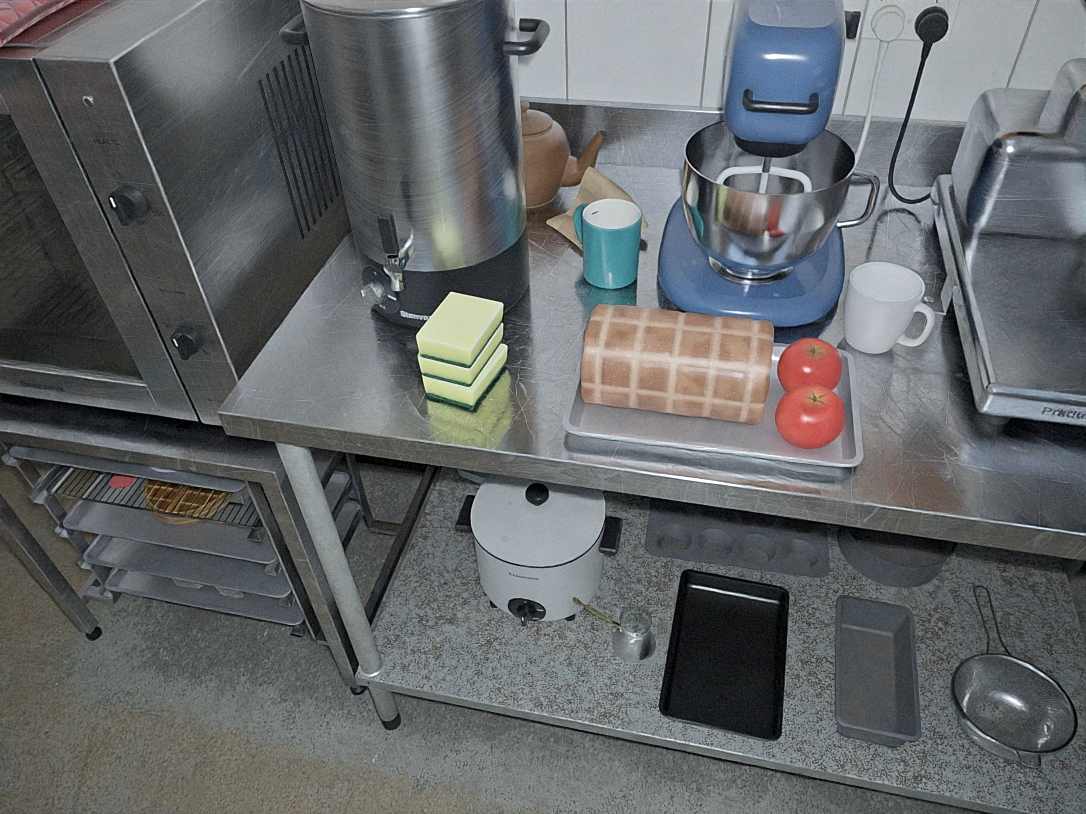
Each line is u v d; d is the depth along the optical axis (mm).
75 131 887
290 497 1253
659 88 1293
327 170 1287
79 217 973
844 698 1390
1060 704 1370
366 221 976
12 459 1402
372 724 1620
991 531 818
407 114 857
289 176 1178
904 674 1377
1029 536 811
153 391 1173
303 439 966
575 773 1536
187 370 1123
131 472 1342
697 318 897
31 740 1623
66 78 843
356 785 1535
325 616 1462
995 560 1581
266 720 1635
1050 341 907
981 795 1270
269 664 1724
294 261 1223
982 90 1190
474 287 1022
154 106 887
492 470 927
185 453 1200
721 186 928
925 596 1530
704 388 866
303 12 849
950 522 822
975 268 1012
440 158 895
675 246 1121
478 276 1014
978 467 860
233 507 1429
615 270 1090
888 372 972
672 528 1640
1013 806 1257
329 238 1323
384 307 1062
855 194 1271
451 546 1655
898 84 1210
